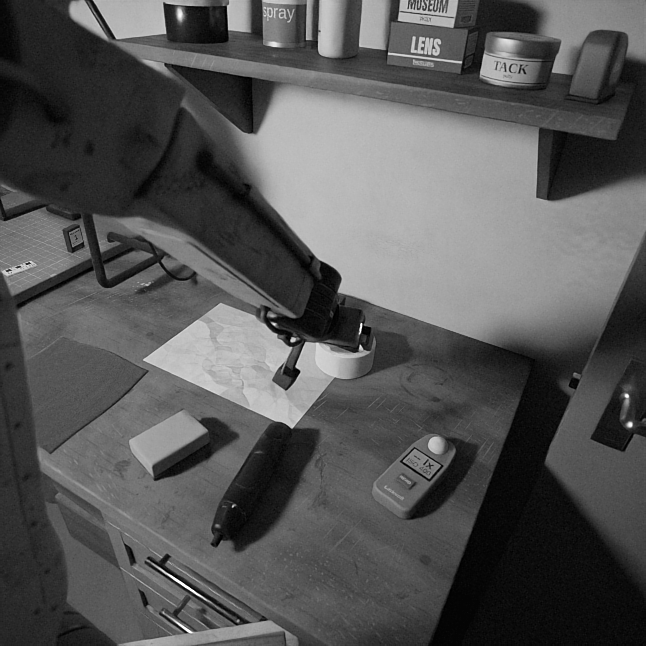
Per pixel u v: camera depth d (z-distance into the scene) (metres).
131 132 0.265
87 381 0.823
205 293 1.052
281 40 0.759
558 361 0.913
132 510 0.639
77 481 0.669
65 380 0.822
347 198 0.966
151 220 0.320
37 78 0.203
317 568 0.590
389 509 0.654
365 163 0.913
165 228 0.330
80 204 0.254
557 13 0.672
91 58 0.233
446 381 0.866
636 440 0.700
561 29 0.678
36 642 0.318
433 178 0.864
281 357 0.895
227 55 0.681
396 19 0.772
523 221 0.825
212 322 0.970
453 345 0.949
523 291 0.882
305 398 0.815
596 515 0.795
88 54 0.231
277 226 0.400
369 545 0.616
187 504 0.650
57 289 1.038
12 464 0.264
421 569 0.595
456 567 0.599
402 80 0.596
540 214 0.807
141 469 0.690
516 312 0.908
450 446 0.721
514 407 0.823
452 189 0.857
